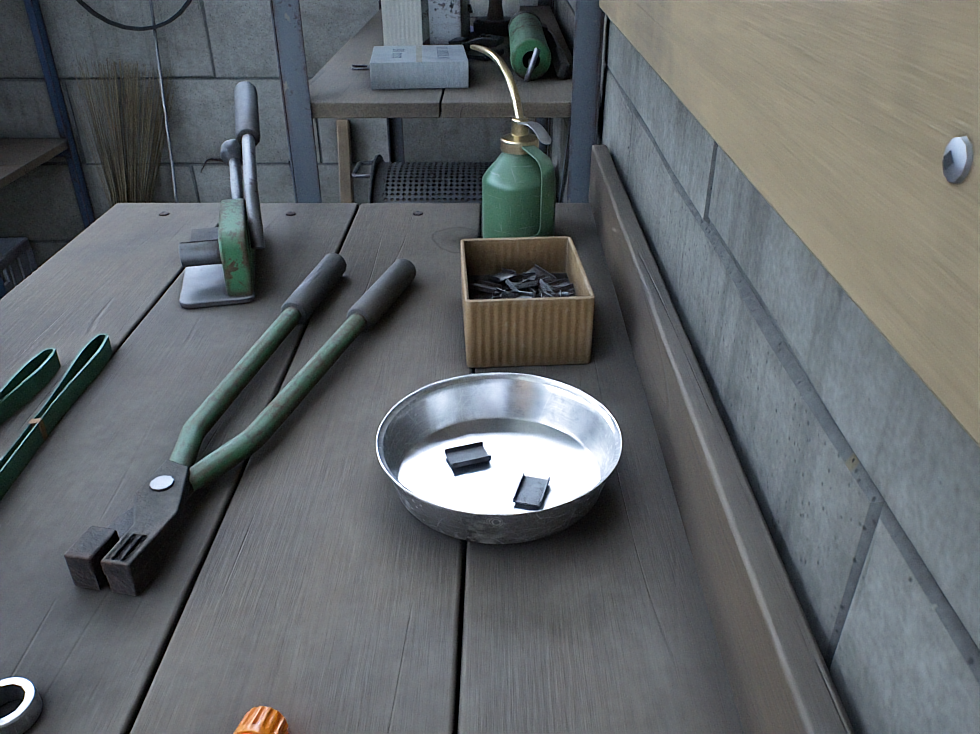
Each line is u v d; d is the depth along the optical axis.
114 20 1.955
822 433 0.341
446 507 0.444
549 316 0.637
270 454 0.557
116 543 0.447
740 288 0.457
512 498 0.498
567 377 0.644
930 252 0.187
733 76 0.344
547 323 0.640
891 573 0.279
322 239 0.900
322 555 0.473
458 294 0.777
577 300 0.631
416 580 0.455
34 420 0.566
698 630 0.424
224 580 0.456
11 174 1.829
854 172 0.227
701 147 0.538
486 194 0.855
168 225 0.939
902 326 0.200
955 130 0.177
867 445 0.296
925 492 0.256
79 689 0.394
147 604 0.441
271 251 0.870
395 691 0.392
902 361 0.270
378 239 0.899
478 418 0.572
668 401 0.533
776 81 0.291
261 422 0.556
